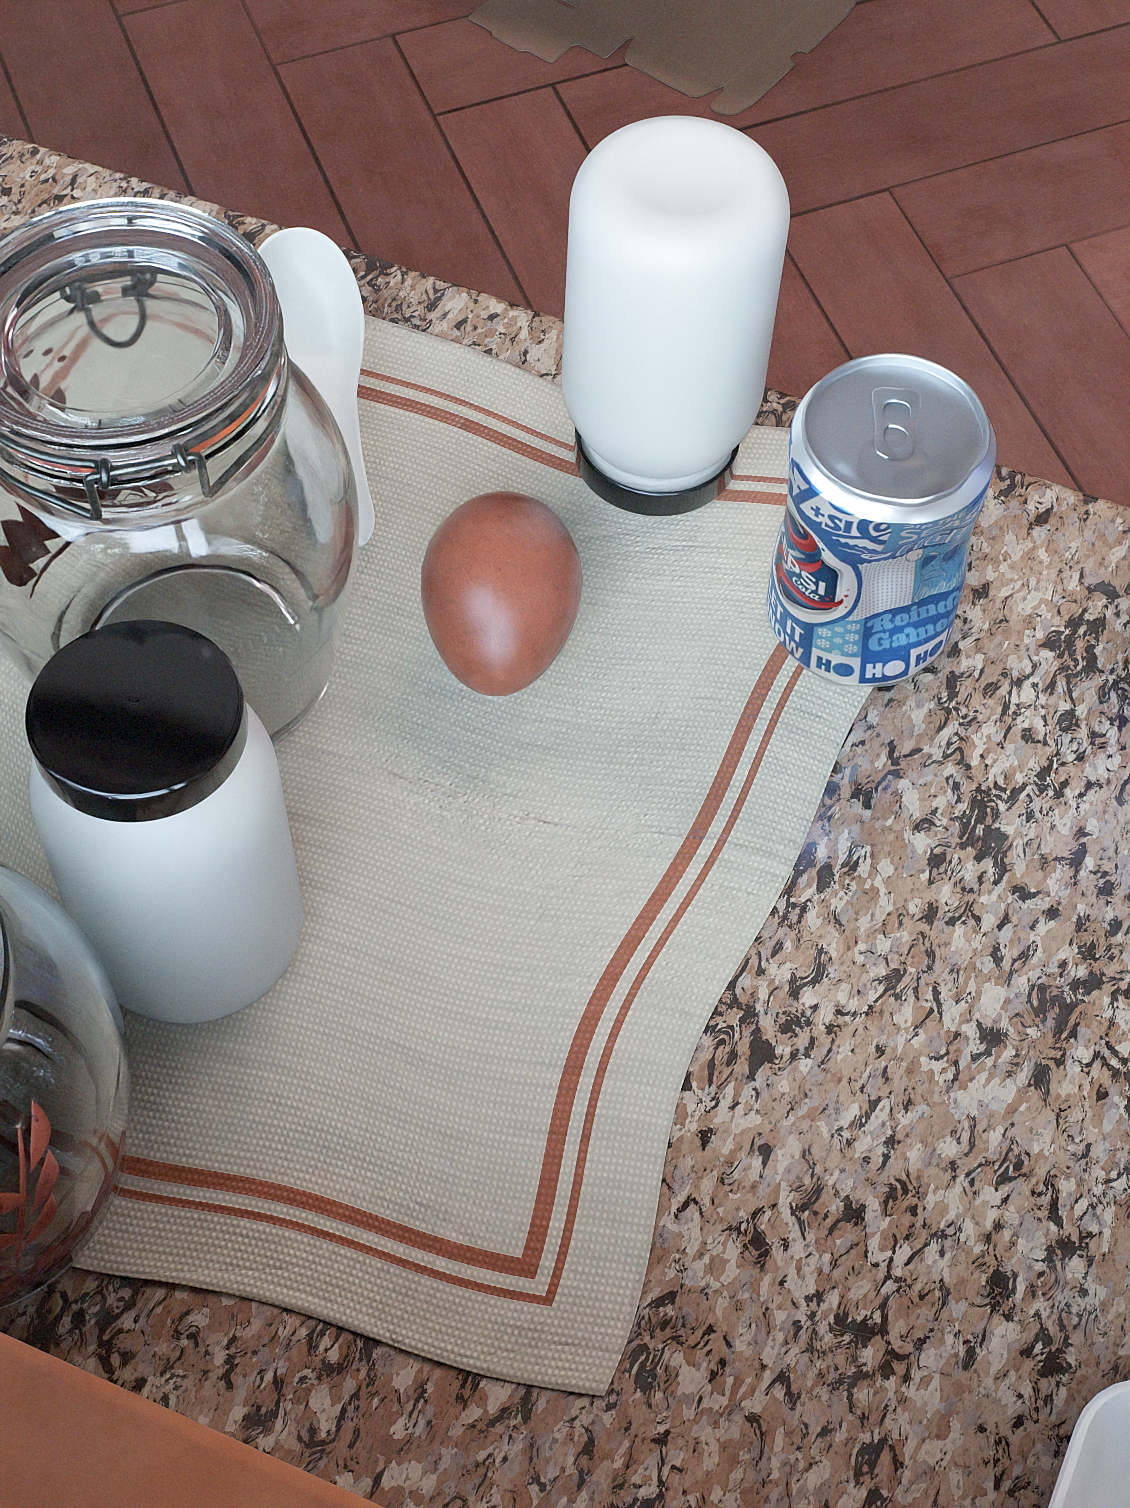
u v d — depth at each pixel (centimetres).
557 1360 74.6
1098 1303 75.7
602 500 93.0
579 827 85.0
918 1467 72.9
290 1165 78.1
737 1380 74.4
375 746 86.8
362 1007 81.2
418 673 88.6
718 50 237.7
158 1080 79.6
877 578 84.0
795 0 241.8
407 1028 80.8
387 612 90.0
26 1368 56.4
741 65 236.6
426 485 93.2
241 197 226.8
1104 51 238.2
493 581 84.0
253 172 228.6
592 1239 76.7
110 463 70.7
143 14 240.5
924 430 80.7
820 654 86.8
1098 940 82.7
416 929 82.8
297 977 81.8
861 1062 80.2
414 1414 73.7
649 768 86.4
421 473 93.5
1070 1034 80.8
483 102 233.9
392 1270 76.1
